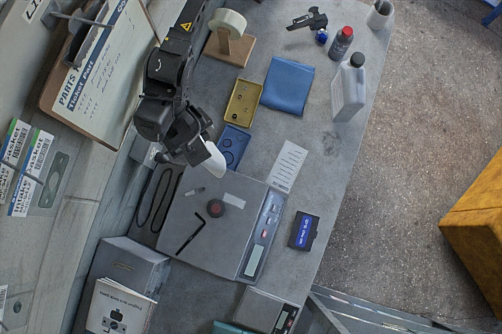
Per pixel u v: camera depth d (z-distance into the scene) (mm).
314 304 1244
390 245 2067
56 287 759
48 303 732
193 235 1109
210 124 774
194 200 1132
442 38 2254
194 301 1157
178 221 1123
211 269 1103
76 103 504
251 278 1135
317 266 1174
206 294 1160
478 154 2145
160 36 875
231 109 1240
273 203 1160
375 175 2123
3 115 403
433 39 2251
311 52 1273
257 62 1267
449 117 2176
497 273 1604
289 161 1220
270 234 1157
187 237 1116
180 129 723
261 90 1235
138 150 962
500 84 2217
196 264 1105
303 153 1223
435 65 2224
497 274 1609
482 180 1915
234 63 1245
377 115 2172
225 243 1114
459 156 2142
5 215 498
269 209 1156
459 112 2182
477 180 1988
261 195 1135
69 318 882
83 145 701
